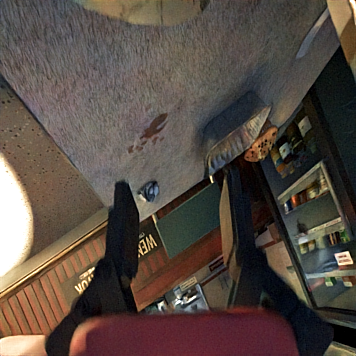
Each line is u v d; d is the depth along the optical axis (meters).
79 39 0.171
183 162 0.448
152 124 0.295
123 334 0.078
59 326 0.105
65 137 0.234
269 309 0.104
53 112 0.204
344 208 1.116
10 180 1.159
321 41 0.380
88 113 0.226
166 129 0.323
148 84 0.238
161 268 1.964
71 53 0.175
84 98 0.210
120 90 0.225
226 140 0.450
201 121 0.358
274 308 0.099
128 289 0.122
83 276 1.941
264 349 0.073
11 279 1.979
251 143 0.453
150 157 0.361
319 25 0.334
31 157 1.112
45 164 1.197
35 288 1.955
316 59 0.420
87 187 1.588
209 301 4.198
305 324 0.094
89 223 1.987
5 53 0.155
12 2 0.139
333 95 1.065
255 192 1.976
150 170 0.398
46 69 0.175
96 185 0.339
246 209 0.109
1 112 0.878
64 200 1.558
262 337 0.074
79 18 0.161
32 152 1.092
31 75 0.173
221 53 0.264
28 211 1.437
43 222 1.634
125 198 0.109
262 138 0.456
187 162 0.459
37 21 0.151
